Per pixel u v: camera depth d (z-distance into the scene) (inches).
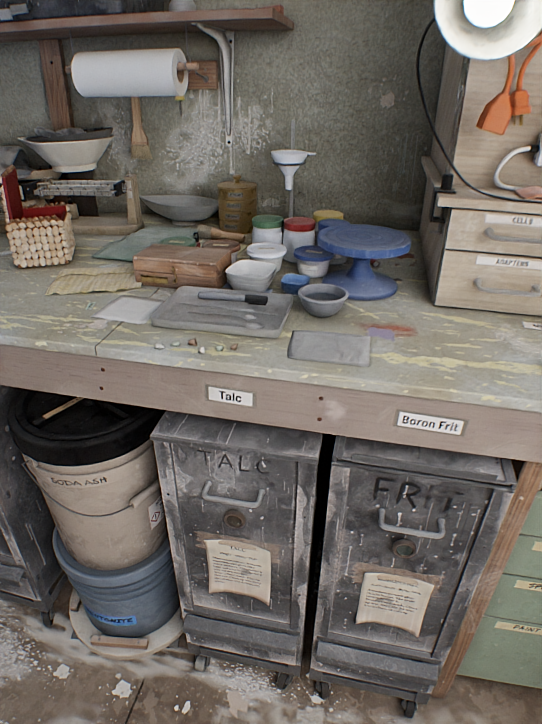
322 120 49.39
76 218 53.22
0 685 44.72
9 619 50.74
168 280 37.35
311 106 48.94
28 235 40.40
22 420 34.82
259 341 30.26
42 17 40.66
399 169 50.13
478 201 30.58
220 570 37.96
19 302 35.40
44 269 41.57
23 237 40.34
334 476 30.08
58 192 50.11
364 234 36.69
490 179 34.06
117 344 29.82
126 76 42.09
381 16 43.61
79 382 31.55
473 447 27.32
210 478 32.86
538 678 41.61
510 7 22.14
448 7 23.38
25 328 31.69
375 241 35.13
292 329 31.72
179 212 51.84
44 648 48.15
